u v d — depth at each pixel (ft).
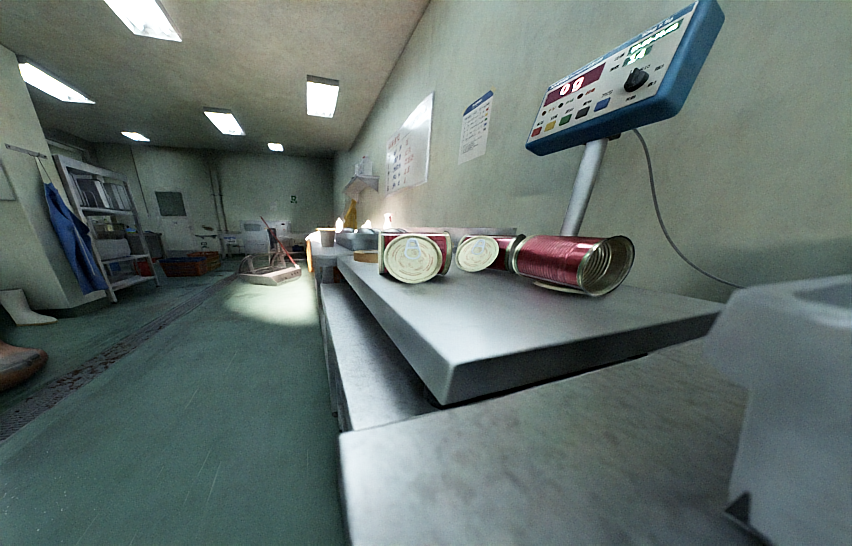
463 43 3.371
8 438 2.599
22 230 5.405
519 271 1.198
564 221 1.674
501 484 0.220
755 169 1.179
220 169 19.014
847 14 0.876
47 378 3.755
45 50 5.055
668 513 0.188
